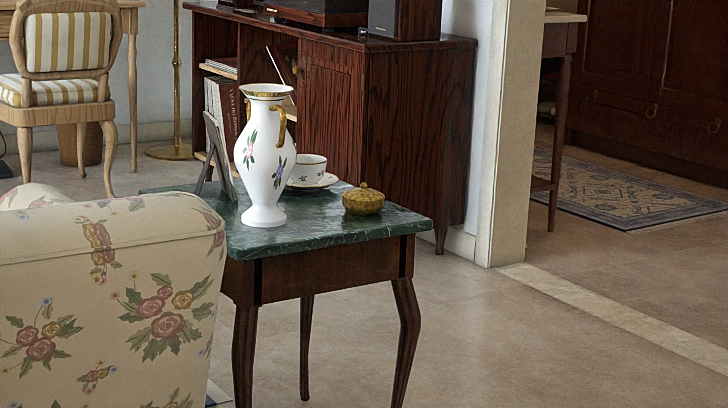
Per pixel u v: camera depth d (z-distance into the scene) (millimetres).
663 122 5071
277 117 2036
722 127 4790
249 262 1975
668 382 2846
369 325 3142
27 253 1543
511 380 2818
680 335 3165
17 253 1536
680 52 4936
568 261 3784
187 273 1680
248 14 4015
